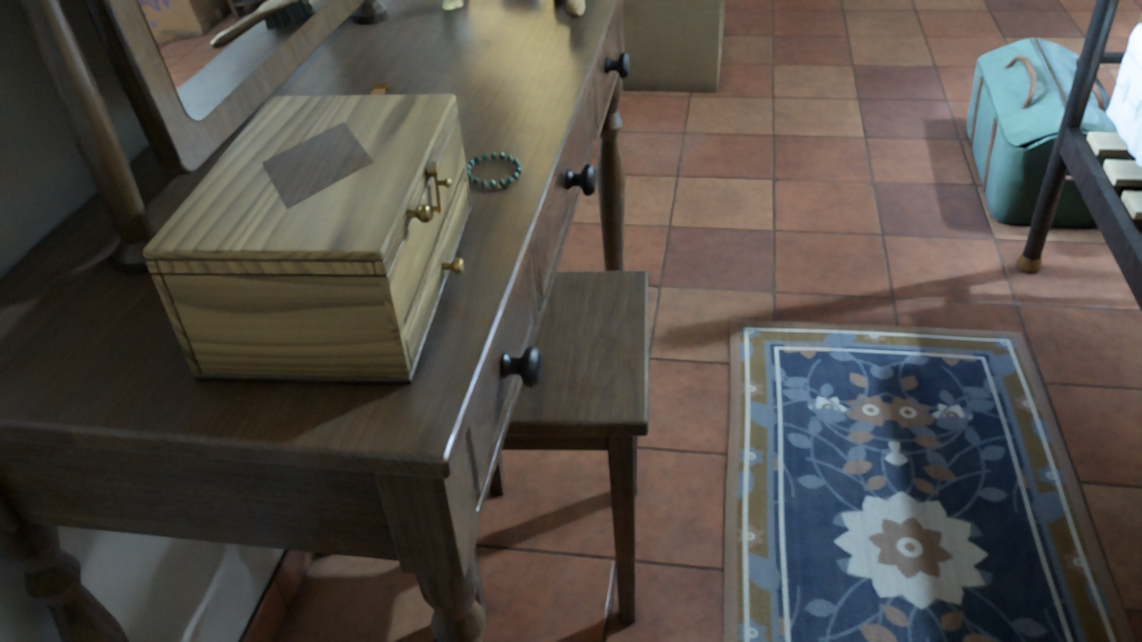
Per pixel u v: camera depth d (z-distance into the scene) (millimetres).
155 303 784
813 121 2647
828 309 1956
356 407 667
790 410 1713
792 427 1679
